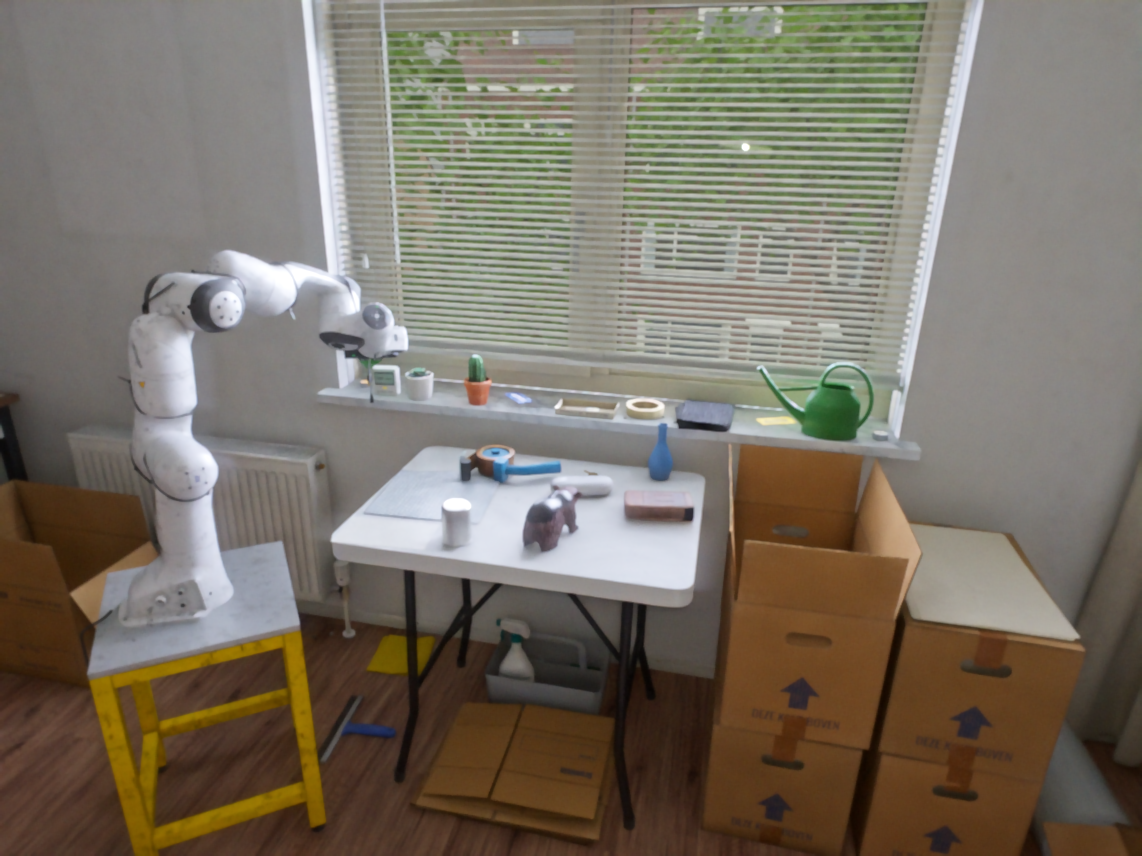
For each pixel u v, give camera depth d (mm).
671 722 2100
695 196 1869
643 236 1937
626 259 1973
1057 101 1579
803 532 2051
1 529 2360
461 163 1973
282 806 1678
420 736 2033
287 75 1928
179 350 1417
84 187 2176
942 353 1807
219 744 1993
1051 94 1577
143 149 2092
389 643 2393
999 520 1918
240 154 2032
